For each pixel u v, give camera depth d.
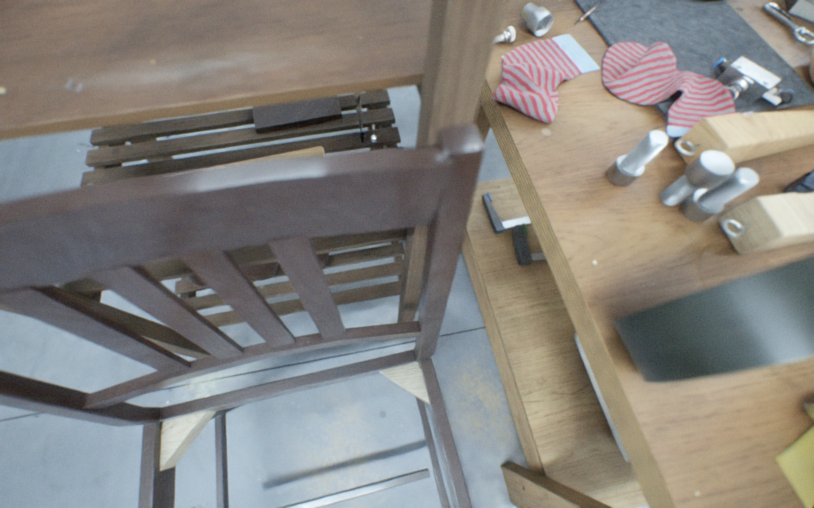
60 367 1.033
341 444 0.953
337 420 0.978
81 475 0.919
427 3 0.315
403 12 0.309
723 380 0.312
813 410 0.285
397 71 0.276
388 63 0.280
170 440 0.583
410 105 1.486
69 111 0.257
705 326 0.215
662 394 0.307
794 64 0.491
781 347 0.191
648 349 0.250
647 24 0.518
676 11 0.532
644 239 0.371
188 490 0.906
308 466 0.930
